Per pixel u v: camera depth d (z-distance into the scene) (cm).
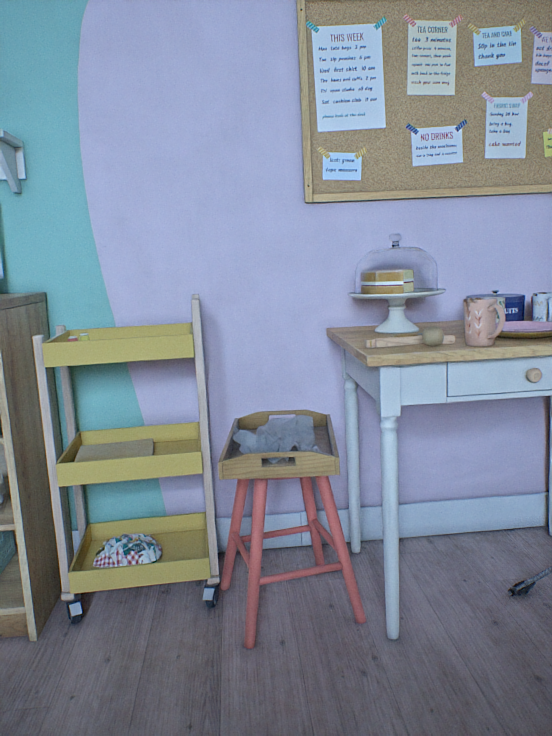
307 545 212.1
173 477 205.8
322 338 202.2
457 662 148.3
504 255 202.4
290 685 143.2
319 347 202.6
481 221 200.0
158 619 172.5
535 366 148.1
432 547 206.5
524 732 125.9
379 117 191.0
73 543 205.3
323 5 184.5
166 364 199.5
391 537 152.6
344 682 143.3
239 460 148.6
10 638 167.0
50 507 183.7
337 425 207.4
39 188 187.7
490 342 144.9
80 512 195.8
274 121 190.0
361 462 210.2
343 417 207.1
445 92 191.3
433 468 212.6
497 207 199.7
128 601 182.5
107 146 187.3
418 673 145.1
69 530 201.9
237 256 195.7
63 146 186.3
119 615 175.4
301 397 204.8
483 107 193.0
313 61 186.9
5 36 180.2
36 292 187.4
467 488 214.8
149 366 199.2
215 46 185.1
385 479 150.4
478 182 196.7
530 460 215.0
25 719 136.5
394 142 192.6
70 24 181.0
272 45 186.4
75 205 189.4
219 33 184.6
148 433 198.5
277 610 174.0
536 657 148.7
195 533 202.6
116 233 191.7
